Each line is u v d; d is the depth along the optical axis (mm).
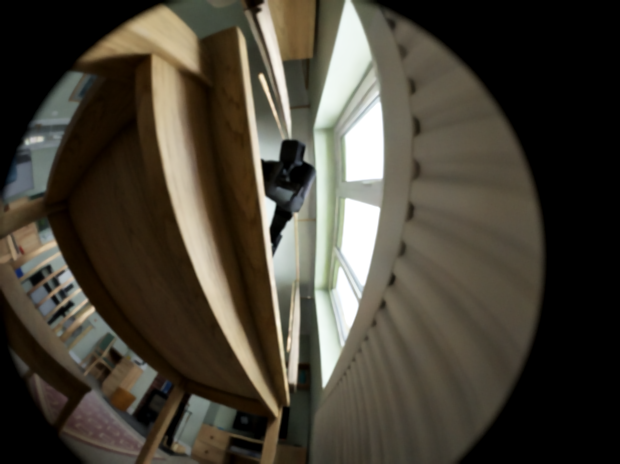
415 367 72
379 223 283
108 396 1082
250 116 104
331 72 352
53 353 122
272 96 1122
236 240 162
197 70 61
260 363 258
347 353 223
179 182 83
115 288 310
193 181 96
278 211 414
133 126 109
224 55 68
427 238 71
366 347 159
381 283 134
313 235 1783
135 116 101
